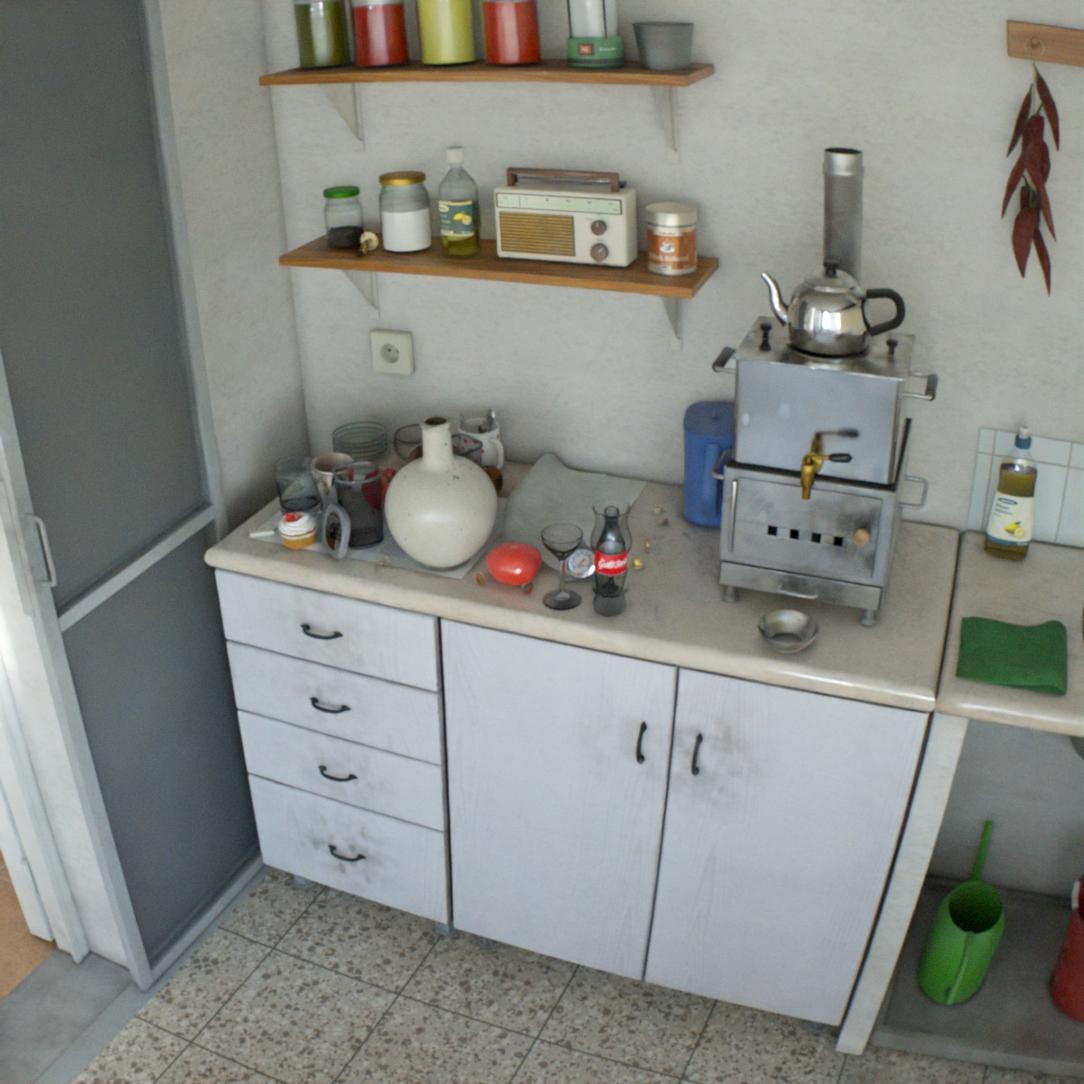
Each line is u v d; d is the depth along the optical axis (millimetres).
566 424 2258
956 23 1561
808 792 1682
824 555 1652
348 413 2523
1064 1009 1739
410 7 2068
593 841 1953
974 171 1645
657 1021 2041
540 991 2165
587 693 1836
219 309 2263
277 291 2423
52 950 2392
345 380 2493
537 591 1887
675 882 1893
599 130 1982
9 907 2523
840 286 1559
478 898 2161
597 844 1951
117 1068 2078
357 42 2000
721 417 1984
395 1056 2059
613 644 1755
